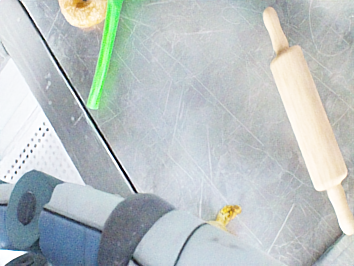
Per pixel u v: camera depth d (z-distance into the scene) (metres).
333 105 0.532
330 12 0.535
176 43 0.595
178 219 0.090
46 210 0.107
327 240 0.531
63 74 0.653
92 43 0.634
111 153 0.627
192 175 0.585
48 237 0.105
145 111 0.607
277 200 0.550
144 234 0.091
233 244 0.082
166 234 0.086
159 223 0.090
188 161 0.587
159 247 0.085
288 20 0.550
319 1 0.540
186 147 0.588
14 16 0.678
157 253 0.084
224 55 0.574
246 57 0.566
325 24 0.537
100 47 0.630
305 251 0.539
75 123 0.642
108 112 0.624
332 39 0.534
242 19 0.568
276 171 0.551
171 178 0.593
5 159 0.871
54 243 0.104
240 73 0.568
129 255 0.090
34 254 0.134
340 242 0.514
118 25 0.622
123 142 0.616
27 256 0.132
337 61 0.532
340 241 0.515
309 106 0.502
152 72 0.605
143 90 0.608
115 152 0.619
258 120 0.559
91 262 0.097
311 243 0.537
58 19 0.652
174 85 0.595
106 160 0.626
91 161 0.633
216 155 0.575
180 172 0.590
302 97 0.503
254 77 0.562
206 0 0.583
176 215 0.092
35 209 0.110
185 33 0.591
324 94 0.536
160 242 0.085
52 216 0.106
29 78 0.668
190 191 0.585
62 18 0.650
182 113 0.590
